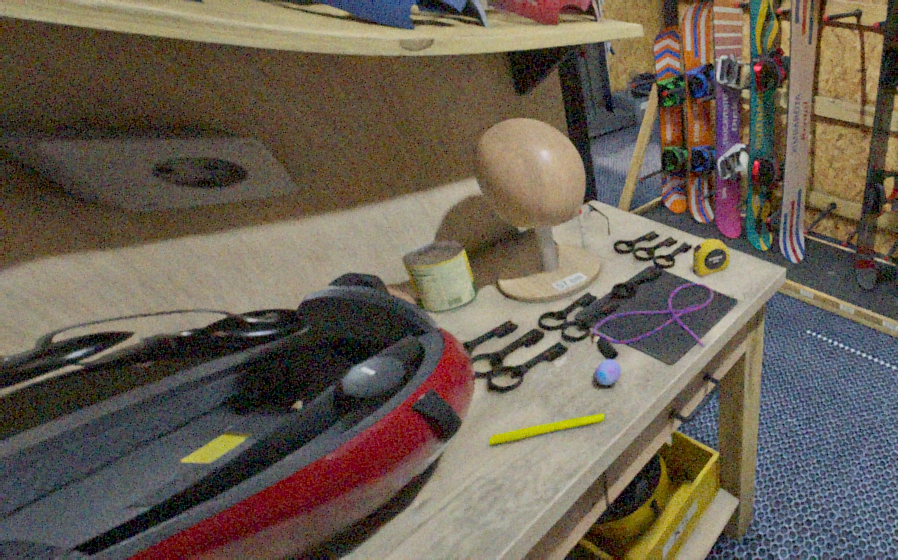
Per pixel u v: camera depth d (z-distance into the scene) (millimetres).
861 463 1657
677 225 2897
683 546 1211
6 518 580
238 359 614
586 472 633
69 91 713
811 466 1633
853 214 2666
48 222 732
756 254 2682
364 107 837
